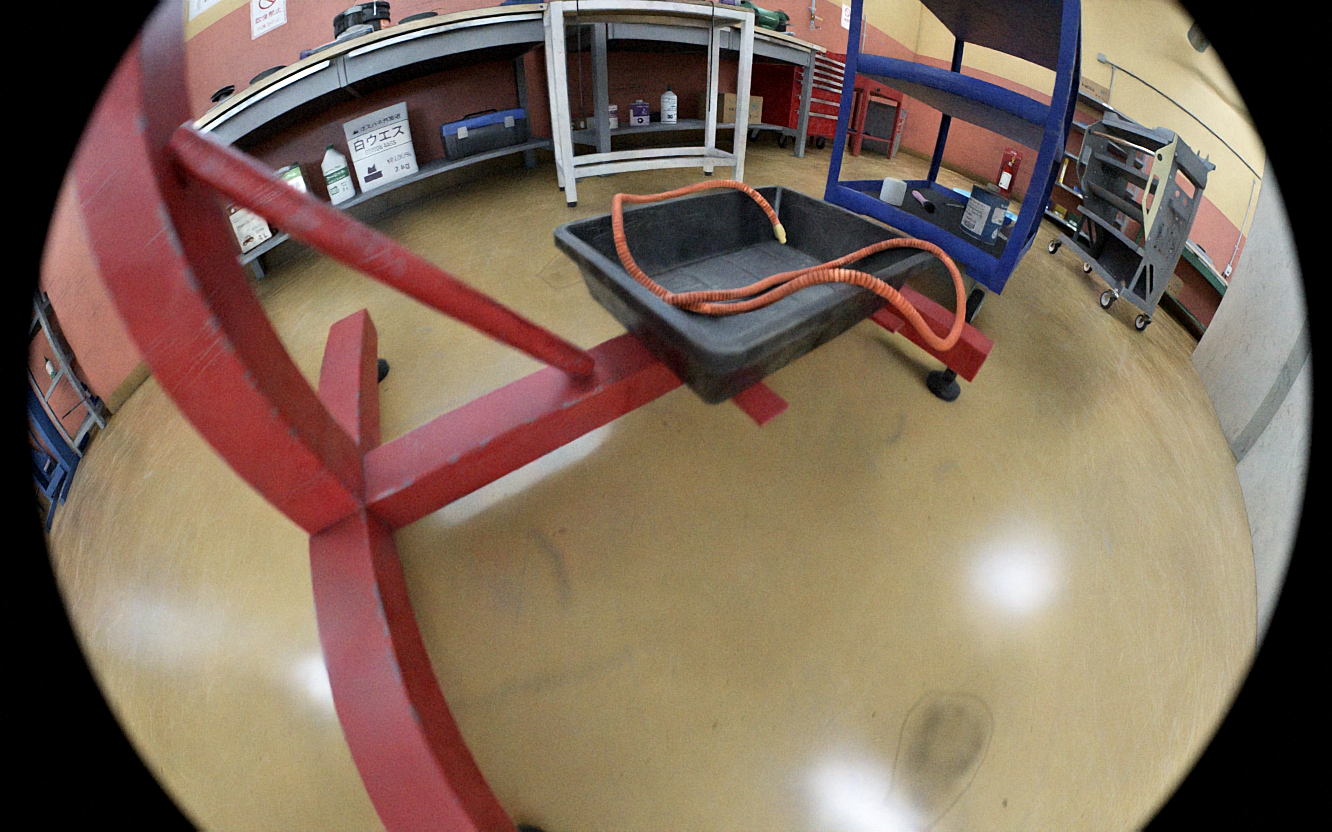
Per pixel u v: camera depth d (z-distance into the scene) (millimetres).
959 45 681
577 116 1826
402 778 118
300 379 221
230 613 220
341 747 170
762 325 276
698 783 210
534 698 262
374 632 192
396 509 297
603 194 1295
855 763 208
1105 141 774
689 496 427
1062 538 333
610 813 186
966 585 321
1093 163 910
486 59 1170
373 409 406
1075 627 237
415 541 365
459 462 319
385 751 129
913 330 537
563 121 967
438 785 122
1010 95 336
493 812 134
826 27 2163
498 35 867
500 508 407
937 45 2580
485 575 347
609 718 255
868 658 283
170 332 86
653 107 2043
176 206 64
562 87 886
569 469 450
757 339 264
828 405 530
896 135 2936
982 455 454
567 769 215
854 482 435
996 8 327
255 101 435
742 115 1133
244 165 97
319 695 204
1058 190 2368
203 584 225
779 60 1660
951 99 500
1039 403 533
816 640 304
